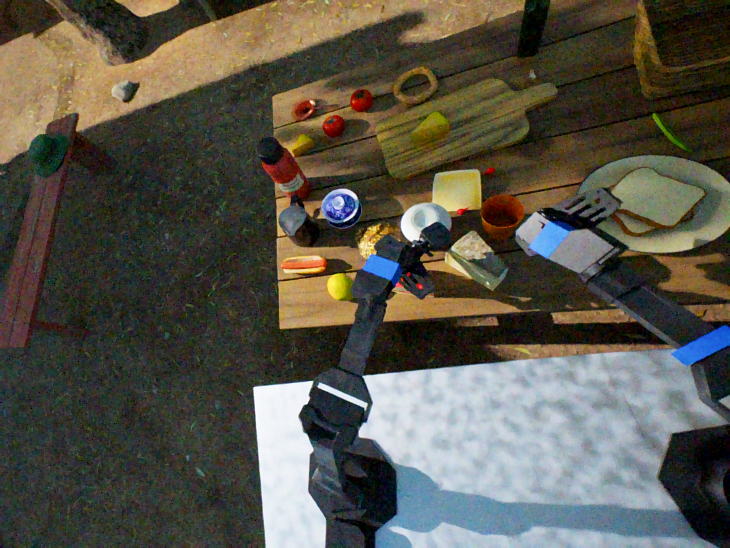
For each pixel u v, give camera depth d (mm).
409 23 2142
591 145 910
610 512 751
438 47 1179
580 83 964
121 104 3182
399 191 1090
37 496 2273
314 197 1211
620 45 953
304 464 1025
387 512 900
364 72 1275
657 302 534
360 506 868
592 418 801
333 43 2351
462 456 877
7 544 2261
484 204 886
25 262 2325
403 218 976
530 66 1033
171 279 2337
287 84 2414
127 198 2763
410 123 1122
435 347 1578
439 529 855
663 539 714
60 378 2499
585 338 1370
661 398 768
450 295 945
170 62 3058
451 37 1169
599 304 811
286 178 1109
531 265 887
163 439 2015
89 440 2232
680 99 864
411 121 1122
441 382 942
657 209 794
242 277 2113
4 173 3719
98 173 3020
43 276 2240
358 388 677
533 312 869
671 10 889
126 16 3241
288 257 1186
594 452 785
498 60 1083
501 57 1078
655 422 762
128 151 2934
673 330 517
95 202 2919
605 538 744
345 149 1215
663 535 716
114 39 3205
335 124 1204
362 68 1284
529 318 1462
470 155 1015
